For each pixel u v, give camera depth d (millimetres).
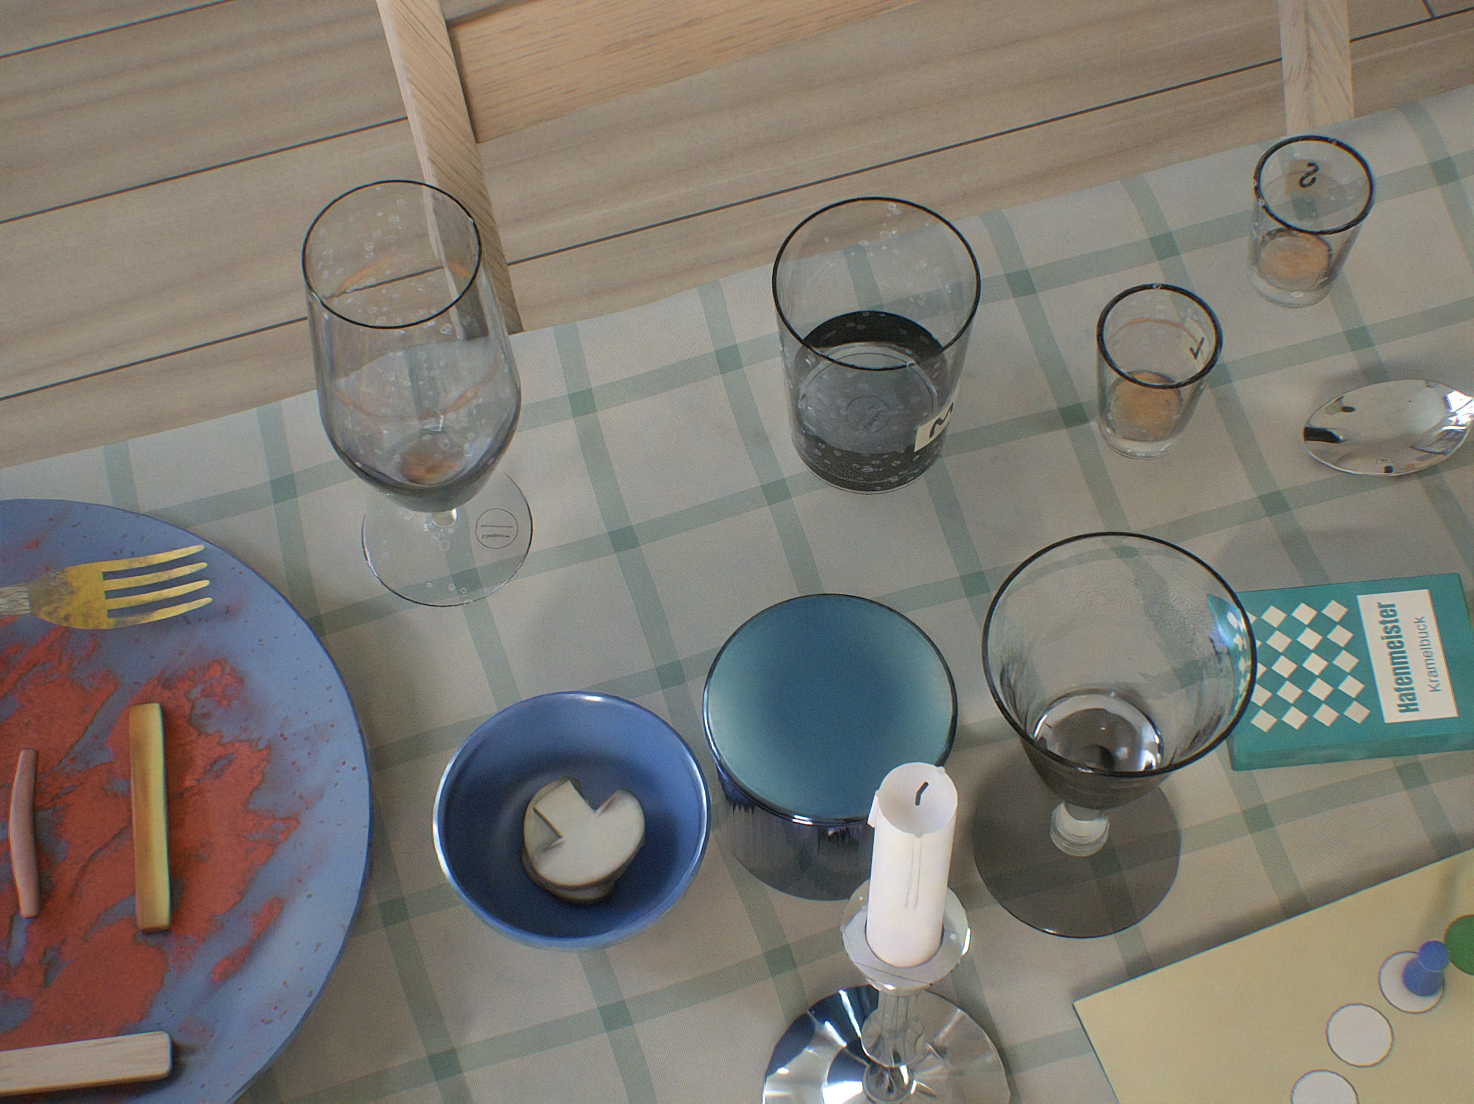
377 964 1035
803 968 1033
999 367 1150
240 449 1132
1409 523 1115
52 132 2139
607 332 1155
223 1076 995
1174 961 1033
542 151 2126
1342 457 1125
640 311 1162
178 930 1033
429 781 1069
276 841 1044
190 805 1056
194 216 2102
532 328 2054
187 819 1053
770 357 1151
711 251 2083
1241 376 1147
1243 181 1186
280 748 1061
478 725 1079
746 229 2092
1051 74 2154
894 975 862
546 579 1107
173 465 1128
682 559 1111
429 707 1083
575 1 1254
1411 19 2174
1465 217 1181
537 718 1040
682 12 1273
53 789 1060
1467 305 1162
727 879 1049
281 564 1111
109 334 2056
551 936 1016
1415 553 1109
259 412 1144
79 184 2117
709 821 1012
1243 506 1119
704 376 1147
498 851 1039
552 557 1112
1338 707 1060
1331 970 1026
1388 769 1067
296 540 1116
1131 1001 1022
